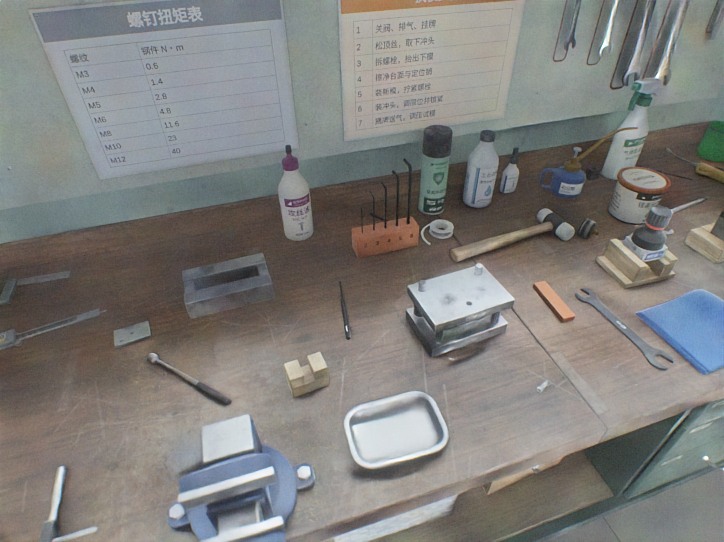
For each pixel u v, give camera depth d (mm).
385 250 977
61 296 891
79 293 897
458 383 722
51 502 573
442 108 1013
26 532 559
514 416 676
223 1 759
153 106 828
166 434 661
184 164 913
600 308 836
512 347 776
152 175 910
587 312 836
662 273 884
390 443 646
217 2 758
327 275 927
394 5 847
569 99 1108
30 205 905
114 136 838
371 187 1110
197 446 646
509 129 1153
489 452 633
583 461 1286
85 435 661
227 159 935
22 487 602
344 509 578
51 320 841
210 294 831
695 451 1114
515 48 977
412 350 775
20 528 562
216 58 811
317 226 1060
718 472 1445
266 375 740
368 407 666
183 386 725
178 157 900
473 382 723
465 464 621
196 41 784
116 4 716
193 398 708
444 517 1179
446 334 772
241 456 518
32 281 919
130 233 989
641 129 1121
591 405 687
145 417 683
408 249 989
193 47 788
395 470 616
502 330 797
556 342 783
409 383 724
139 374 744
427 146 987
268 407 694
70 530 561
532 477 1254
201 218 1020
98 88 782
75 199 926
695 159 1292
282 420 677
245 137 917
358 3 826
